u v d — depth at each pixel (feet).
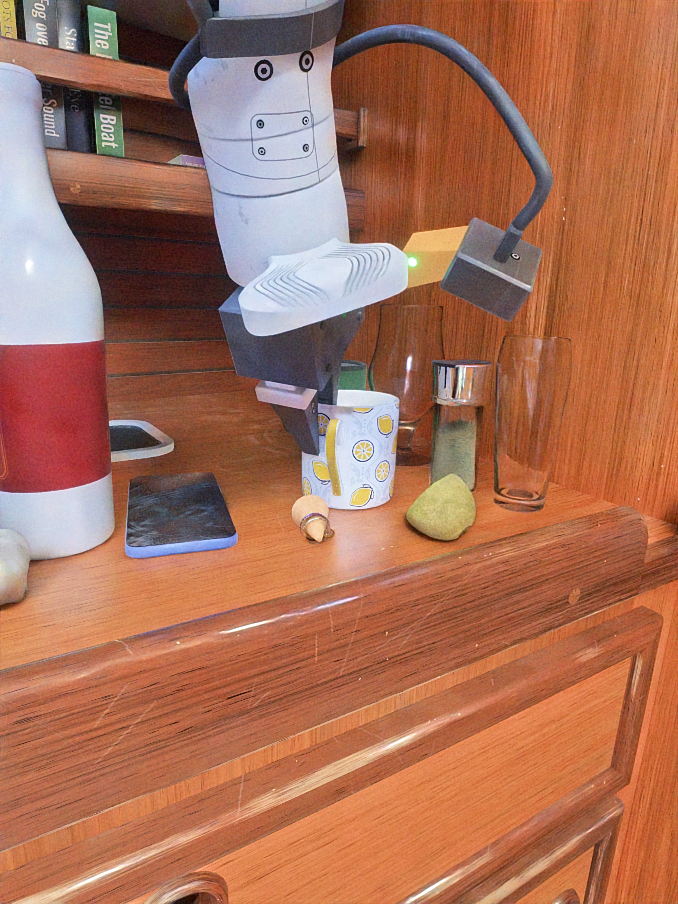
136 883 0.722
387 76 2.227
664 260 1.390
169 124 2.911
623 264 1.483
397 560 1.203
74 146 2.024
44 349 1.044
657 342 1.429
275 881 0.885
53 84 1.840
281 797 0.821
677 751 1.499
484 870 1.162
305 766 0.868
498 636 1.004
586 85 1.512
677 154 1.334
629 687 1.333
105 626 0.934
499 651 1.016
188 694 0.703
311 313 0.923
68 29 1.931
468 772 1.086
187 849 0.751
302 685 0.795
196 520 1.311
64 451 1.110
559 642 1.206
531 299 1.752
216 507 1.395
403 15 2.106
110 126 2.011
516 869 1.284
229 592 1.054
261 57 0.762
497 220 1.832
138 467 1.797
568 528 1.063
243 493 1.586
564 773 1.286
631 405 1.508
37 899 0.663
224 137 0.858
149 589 1.056
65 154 1.852
